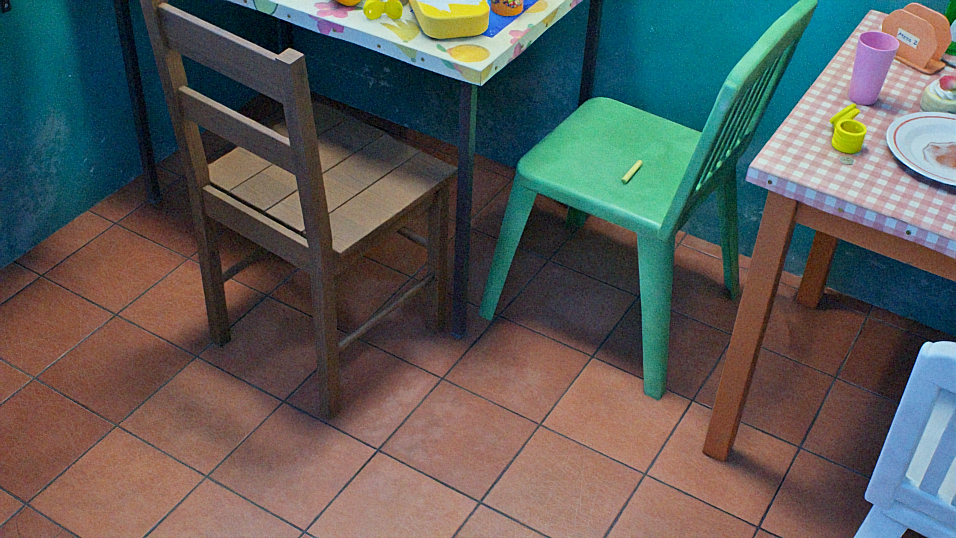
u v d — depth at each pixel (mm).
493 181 3139
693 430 2466
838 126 1959
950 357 1490
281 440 2399
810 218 1976
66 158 2835
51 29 2639
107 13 2774
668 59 2737
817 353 2666
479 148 3222
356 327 2415
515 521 2263
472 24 2194
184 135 2217
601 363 2613
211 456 2358
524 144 3125
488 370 2581
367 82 3314
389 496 2298
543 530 2249
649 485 2346
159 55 2096
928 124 2021
